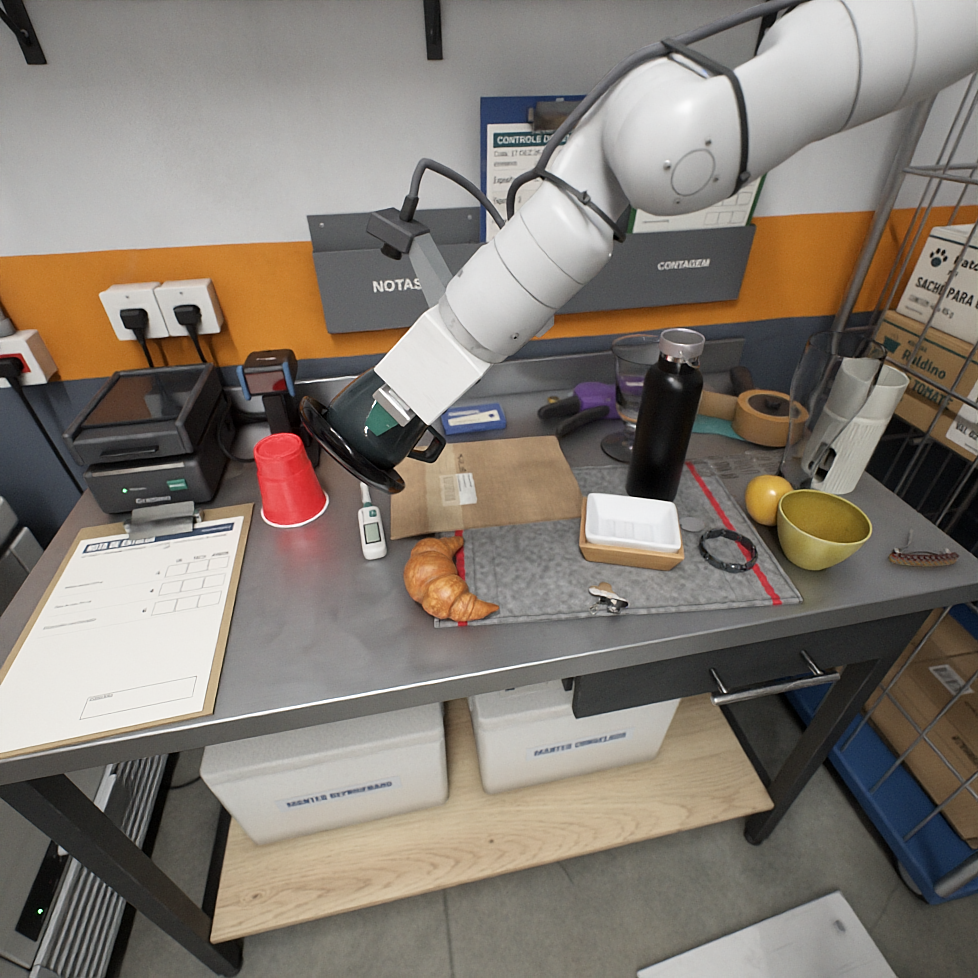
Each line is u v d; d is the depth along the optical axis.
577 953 1.057
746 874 1.158
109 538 0.731
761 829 1.149
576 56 0.774
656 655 0.608
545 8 0.736
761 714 1.446
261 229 0.824
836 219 0.996
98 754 0.516
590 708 0.672
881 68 0.281
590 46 0.771
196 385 0.801
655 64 0.311
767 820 1.122
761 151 0.302
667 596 0.637
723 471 0.843
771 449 0.890
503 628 0.608
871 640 0.712
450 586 0.592
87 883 0.972
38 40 0.659
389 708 0.566
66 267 0.803
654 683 0.667
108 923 1.022
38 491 1.001
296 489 0.730
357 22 0.707
